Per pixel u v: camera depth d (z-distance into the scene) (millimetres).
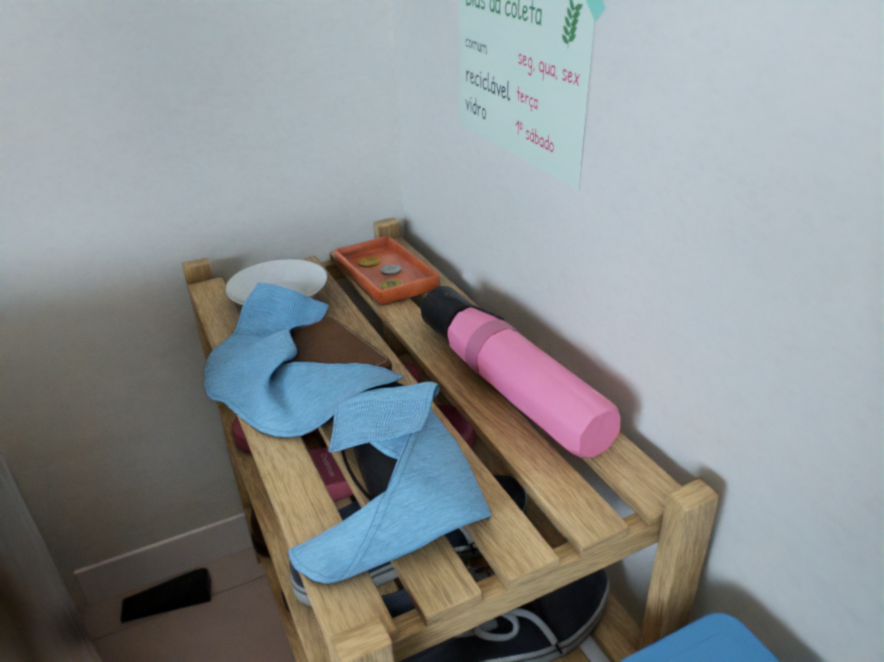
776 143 389
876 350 365
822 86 355
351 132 859
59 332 814
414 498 448
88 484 921
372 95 849
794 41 362
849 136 349
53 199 746
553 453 541
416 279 791
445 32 706
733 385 468
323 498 508
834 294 380
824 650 453
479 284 787
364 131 866
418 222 905
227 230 847
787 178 388
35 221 748
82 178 749
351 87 833
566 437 514
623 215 526
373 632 390
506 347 583
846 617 429
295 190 861
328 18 785
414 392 522
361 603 430
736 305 447
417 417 498
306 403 580
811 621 457
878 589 402
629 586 658
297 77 800
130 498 960
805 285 395
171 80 744
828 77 351
